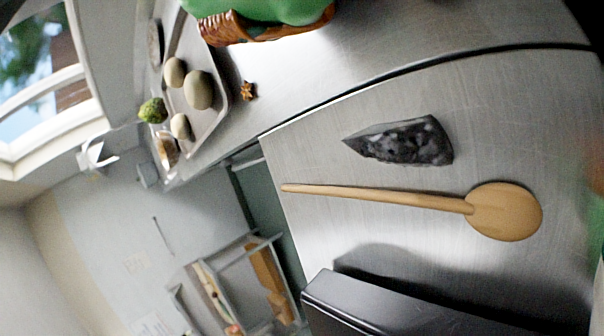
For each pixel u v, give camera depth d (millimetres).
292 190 283
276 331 4321
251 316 2800
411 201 155
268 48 205
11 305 639
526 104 55
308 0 81
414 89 119
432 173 139
